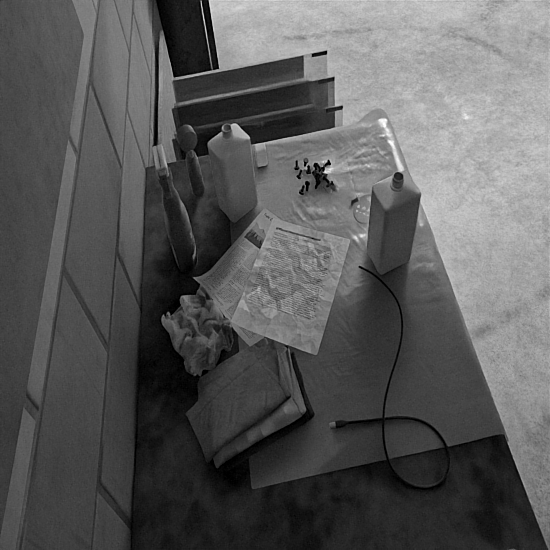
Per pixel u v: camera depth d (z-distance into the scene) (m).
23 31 0.688
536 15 3.146
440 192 2.460
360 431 0.972
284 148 1.413
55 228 0.753
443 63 2.989
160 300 1.178
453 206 2.406
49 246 0.678
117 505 0.878
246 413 0.972
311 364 1.054
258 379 1.017
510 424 1.840
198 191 1.331
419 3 3.345
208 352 1.052
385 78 2.967
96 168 0.989
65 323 0.748
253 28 3.373
